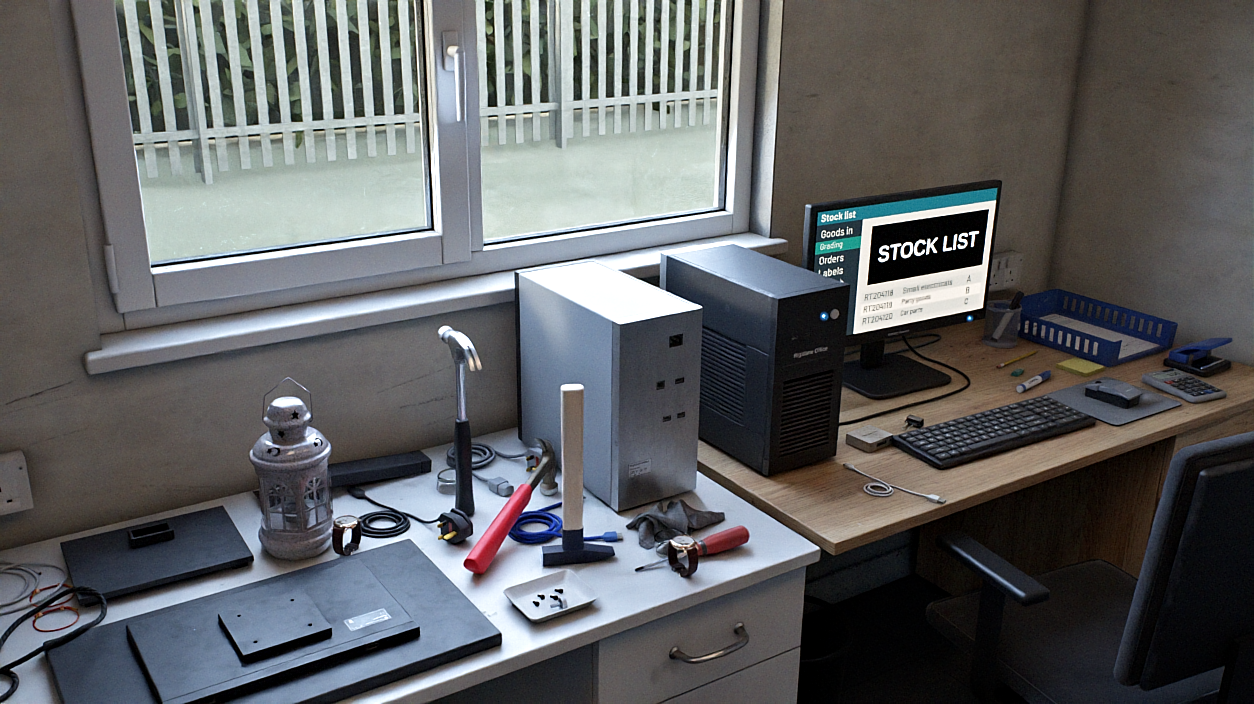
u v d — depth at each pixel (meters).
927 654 2.921
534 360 2.192
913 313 2.614
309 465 1.821
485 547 1.842
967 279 2.669
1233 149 2.754
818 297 2.104
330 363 2.141
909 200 2.504
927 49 2.734
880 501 2.098
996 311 2.844
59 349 1.880
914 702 2.741
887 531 2.022
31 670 1.607
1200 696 2.041
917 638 2.986
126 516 2.018
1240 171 2.750
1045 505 2.812
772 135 2.574
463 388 1.956
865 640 2.974
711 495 2.111
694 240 2.621
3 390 1.853
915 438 2.299
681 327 1.989
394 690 1.569
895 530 2.033
